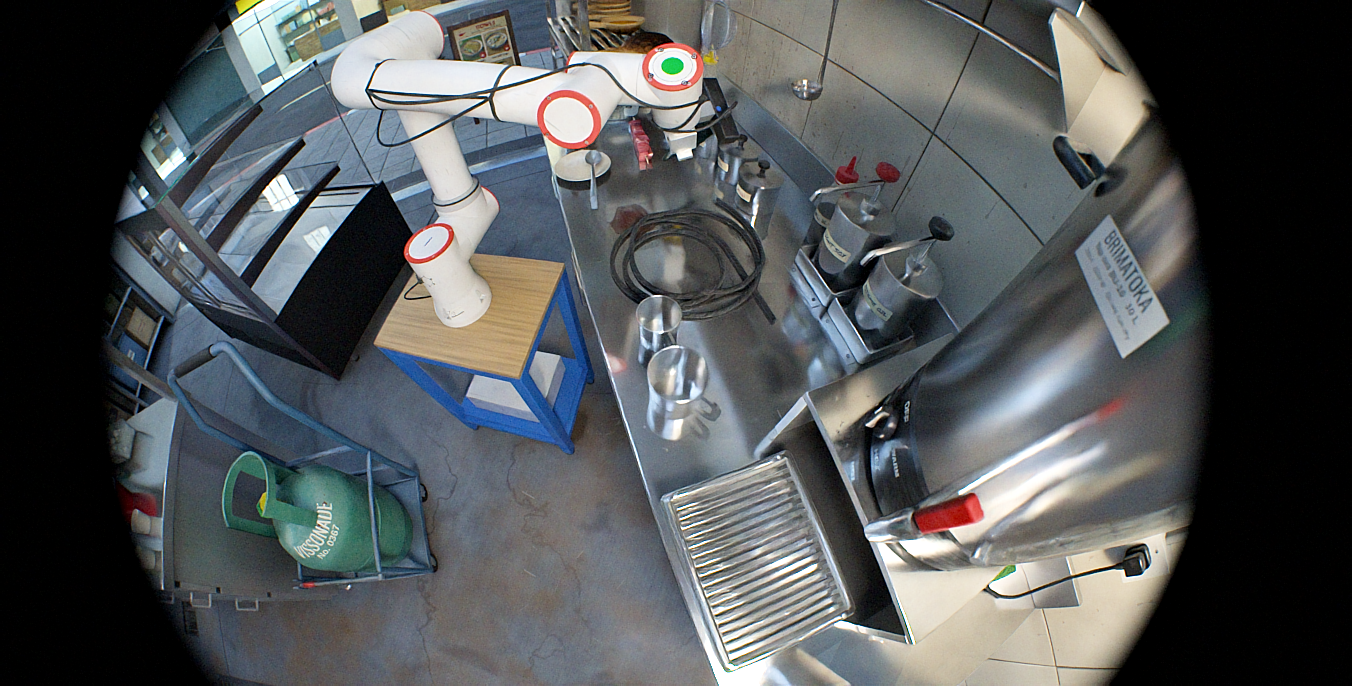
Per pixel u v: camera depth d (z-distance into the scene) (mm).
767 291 648
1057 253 154
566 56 1207
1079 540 136
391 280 1634
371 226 1408
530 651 1001
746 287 651
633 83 429
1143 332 85
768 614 399
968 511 164
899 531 220
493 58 2290
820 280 619
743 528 455
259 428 1300
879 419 340
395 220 1558
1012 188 346
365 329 1605
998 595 375
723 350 588
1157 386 78
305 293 1115
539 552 1177
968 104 356
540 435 1249
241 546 589
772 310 628
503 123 2581
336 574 1040
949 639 358
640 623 1071
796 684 352
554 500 1270
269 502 527
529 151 2328
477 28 2055
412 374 948
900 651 361
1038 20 190
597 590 1123
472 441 1362
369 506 842
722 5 720
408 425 1378
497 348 808
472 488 1273
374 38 351
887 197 587
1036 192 312
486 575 1122
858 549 439
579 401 1329
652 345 567
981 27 248
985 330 226
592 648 1022
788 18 607
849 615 373
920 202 519
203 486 523
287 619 890
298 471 728
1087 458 122
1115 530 109
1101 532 118
